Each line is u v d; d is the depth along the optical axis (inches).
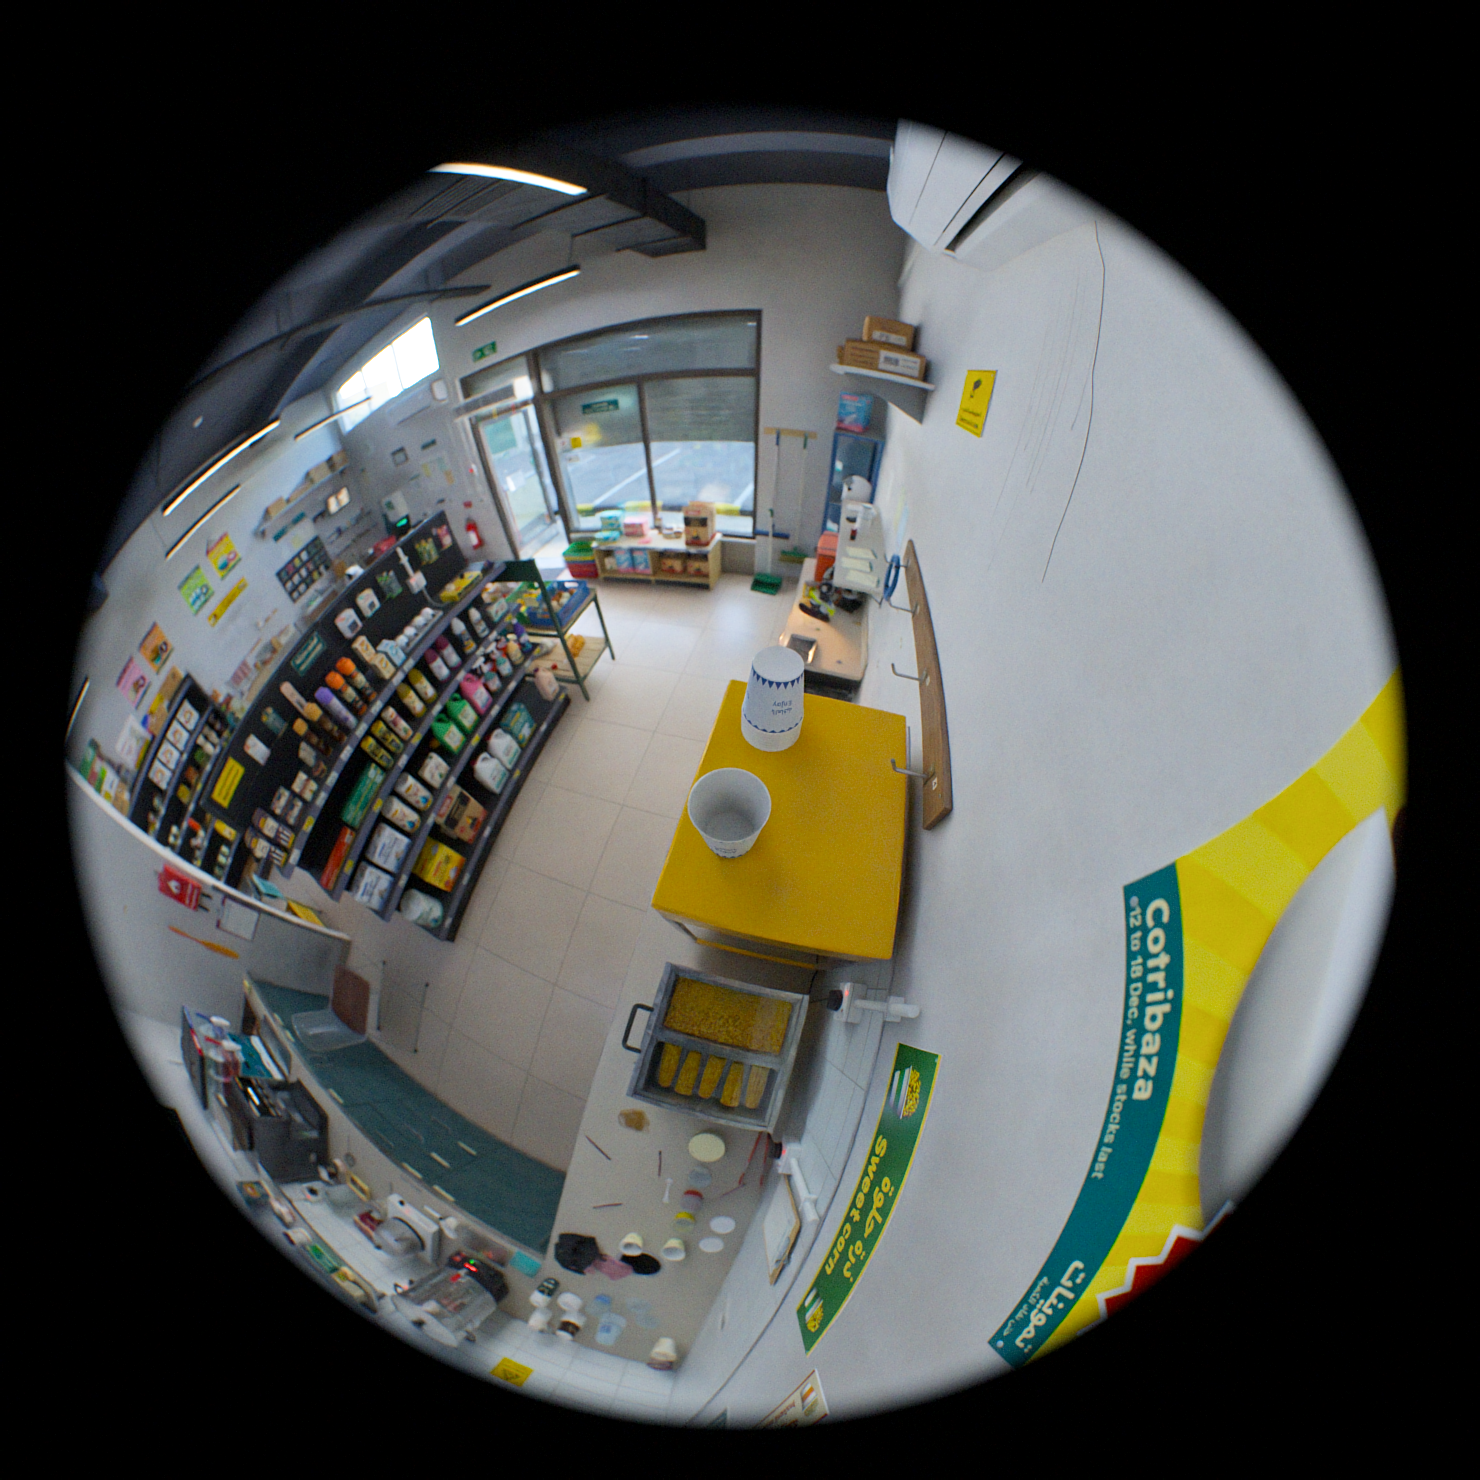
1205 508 3.23
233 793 24.76
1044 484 12.24
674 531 130.78
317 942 54.65
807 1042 38.09
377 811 51.16
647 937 45.25
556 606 91.13
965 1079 10.87
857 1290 5.14
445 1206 17.32
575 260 37.62
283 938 43.15
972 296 11.84
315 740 38.06
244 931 30.78
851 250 32.69
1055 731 12.57
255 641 85.26
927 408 33.65
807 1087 31.61
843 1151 16.92
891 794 26.89
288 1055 21.96
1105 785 9.06
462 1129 41.40
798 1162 22.93
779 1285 9.62
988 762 18.43
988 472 18.87
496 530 146.26
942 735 24.92
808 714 30.77
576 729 106.91
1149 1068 3.33
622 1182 26.61
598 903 80.82
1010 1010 10.47
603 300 54.67
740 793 24.12
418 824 62.86
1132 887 6.71
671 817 92.53
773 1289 9.59
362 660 50.87
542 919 78.02
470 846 79.13
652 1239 21.22
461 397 82.74
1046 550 13.12
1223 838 3.76
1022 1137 6.02
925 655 31.20
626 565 142.61
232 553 49.88
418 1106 39.78
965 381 19.44
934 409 30.59
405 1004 61.59
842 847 24.82
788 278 46.13
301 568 101.14
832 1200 14.03
